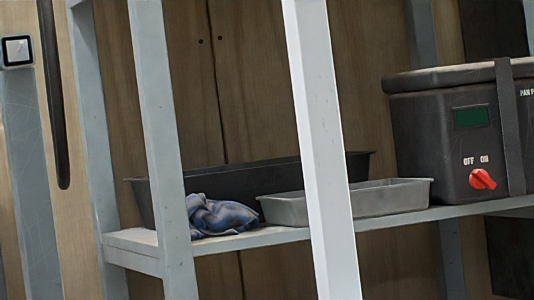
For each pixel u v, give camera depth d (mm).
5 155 2842
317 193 2023
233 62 2981
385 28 3081
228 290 2974
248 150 2989
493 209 2511
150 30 2330
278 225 2507
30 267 2090
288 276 3012
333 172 2029
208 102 2965
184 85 2950
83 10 2819
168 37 2941
